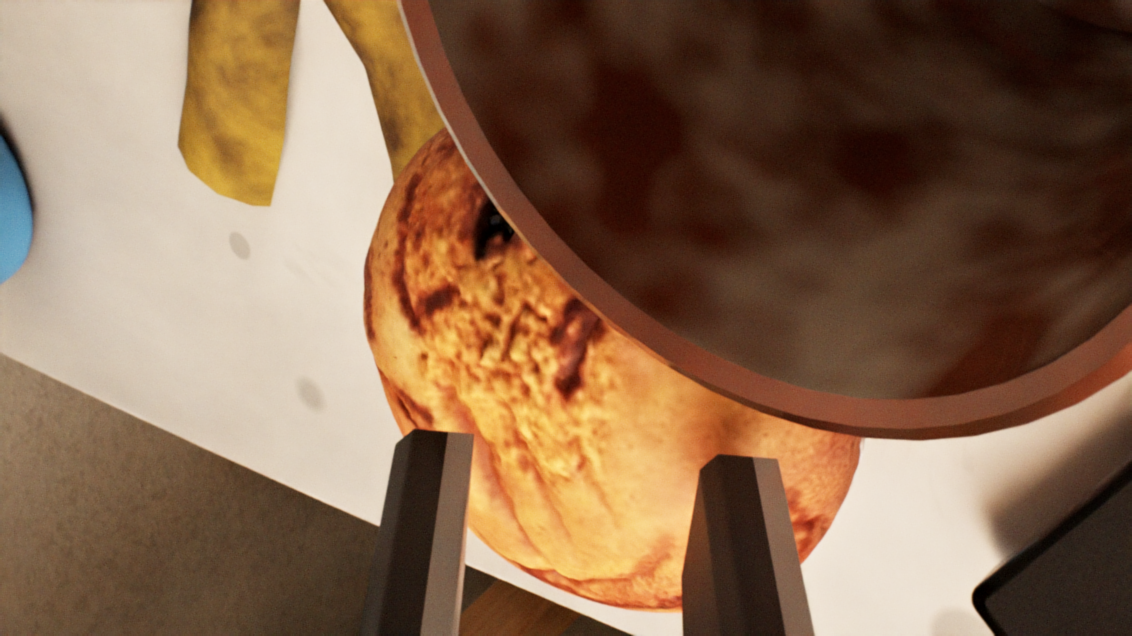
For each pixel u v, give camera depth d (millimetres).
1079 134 179
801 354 150
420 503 179
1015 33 201
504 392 216
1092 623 241
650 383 205
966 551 268
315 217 329
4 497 699
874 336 151
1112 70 193
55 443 716
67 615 747
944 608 276
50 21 354
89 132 364
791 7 187
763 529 180
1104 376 126
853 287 159
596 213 159
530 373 211
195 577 814
